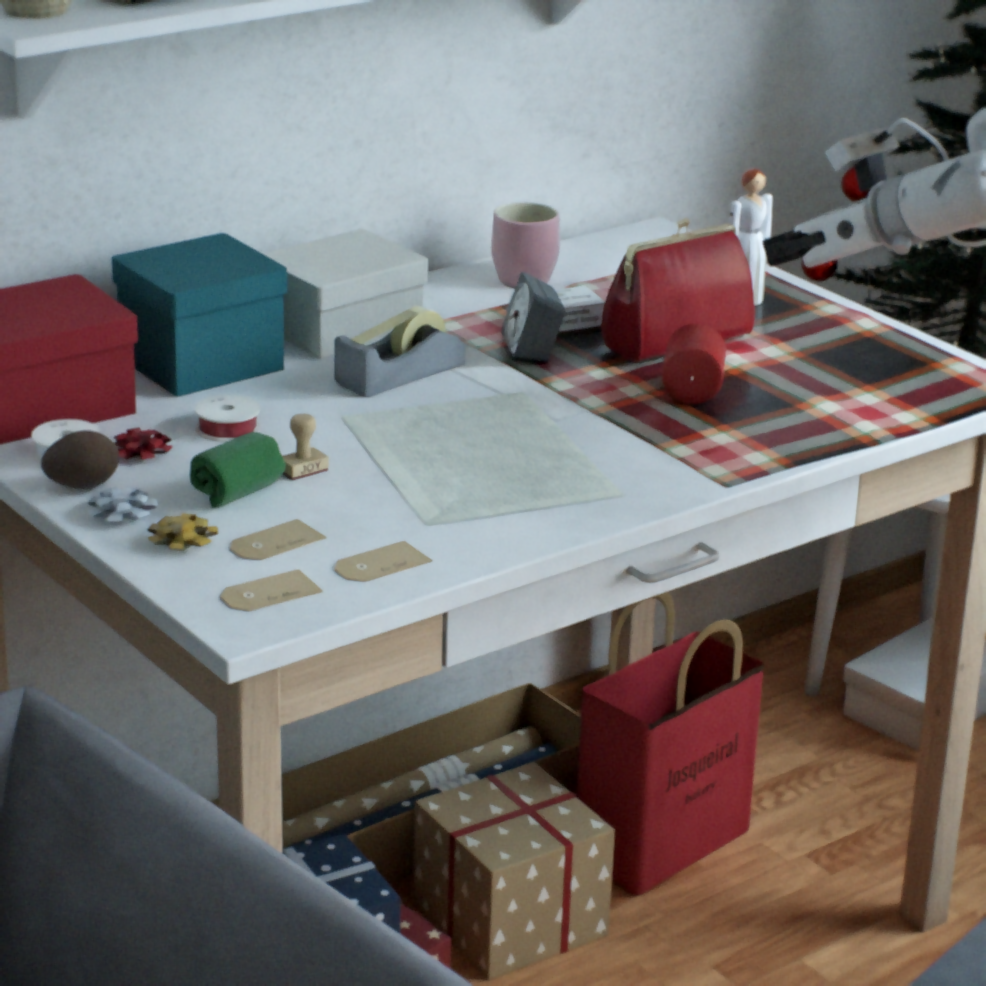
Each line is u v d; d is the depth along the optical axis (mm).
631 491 2501
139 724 3073
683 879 3167
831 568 3495
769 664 3678
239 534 2391
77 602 2944
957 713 2939
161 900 1924
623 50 3144
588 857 2976
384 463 2545
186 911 1909
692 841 3178
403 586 2303
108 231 2775
